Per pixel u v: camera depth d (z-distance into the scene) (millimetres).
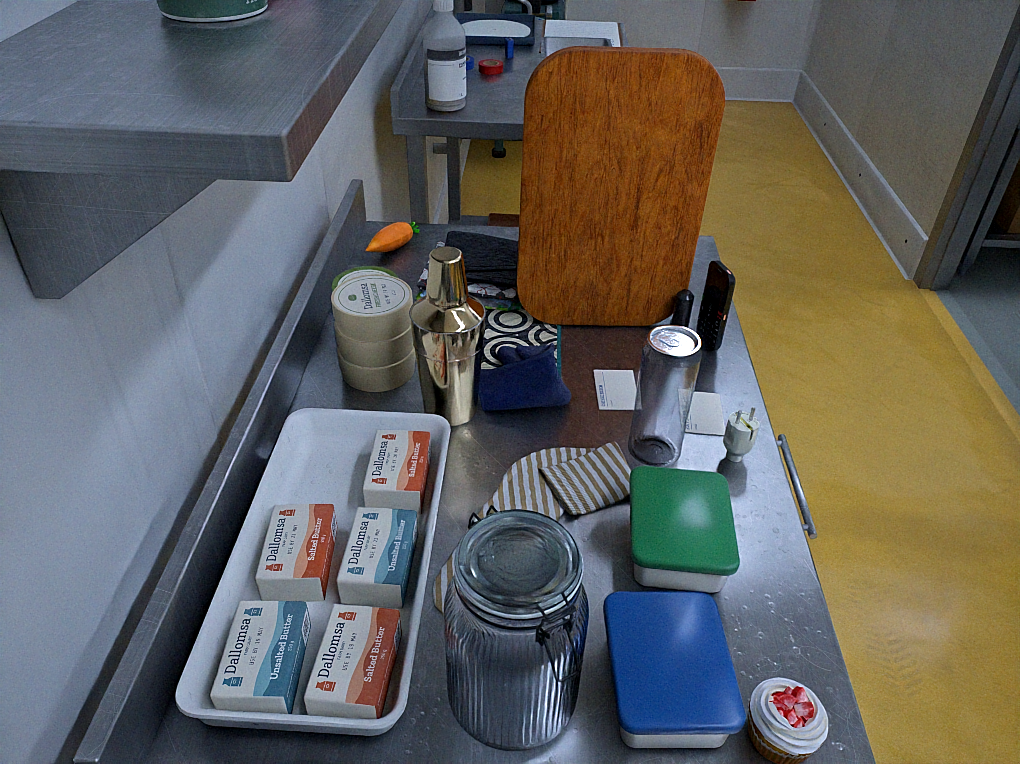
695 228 1109
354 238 1378
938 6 2930
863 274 3041
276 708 701
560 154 1041
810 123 4208
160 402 836
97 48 548
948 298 2919
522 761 694
